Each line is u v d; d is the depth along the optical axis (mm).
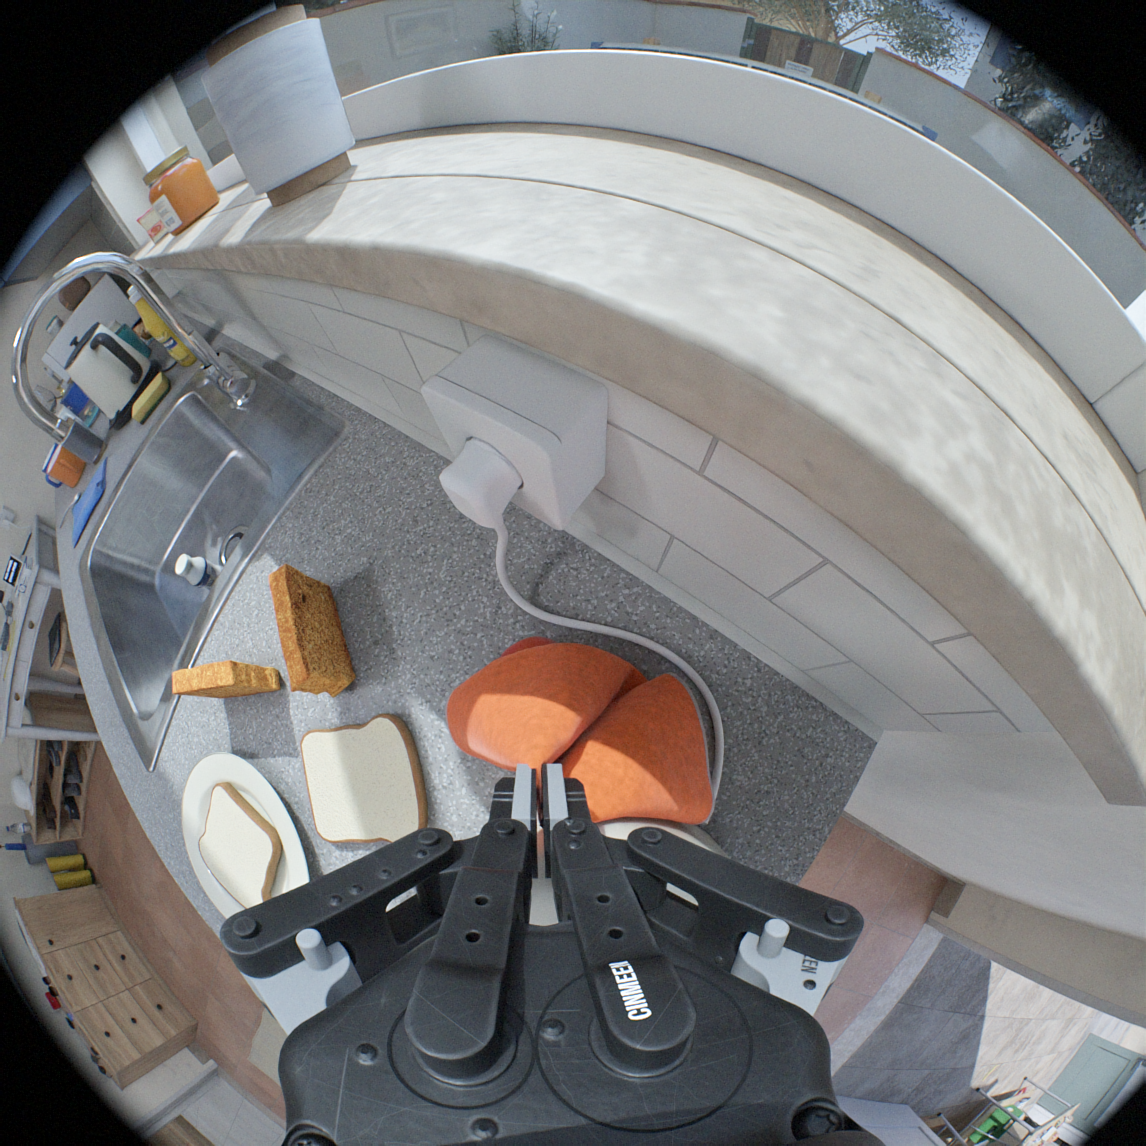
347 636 306
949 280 87
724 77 61
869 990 968
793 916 61
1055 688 65
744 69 54
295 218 85
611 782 161
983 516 60
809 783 297
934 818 483
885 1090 782
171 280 300
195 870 223
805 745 304
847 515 80
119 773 244
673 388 79
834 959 53
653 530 266
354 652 304
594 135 102
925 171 60
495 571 324
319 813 259
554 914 104
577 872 70
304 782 276
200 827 240
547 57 65
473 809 282
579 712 180
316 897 53
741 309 67
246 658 295
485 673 234
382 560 322
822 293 72
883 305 74
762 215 82
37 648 606
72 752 849
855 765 301
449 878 77
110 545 346
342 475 340
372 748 275
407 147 106
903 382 66
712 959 70
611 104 91
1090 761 67
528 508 228
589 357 84
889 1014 928
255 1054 669
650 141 101
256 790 255
